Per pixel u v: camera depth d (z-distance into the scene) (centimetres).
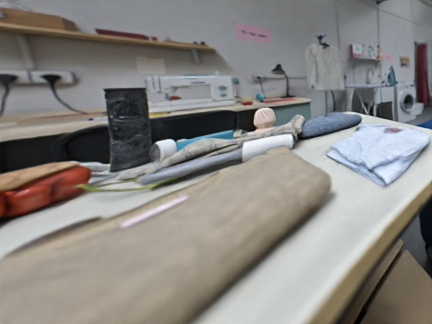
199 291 18.2
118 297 17.3
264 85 223.7
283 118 173.9
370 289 51.8
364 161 36.4
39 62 155.7
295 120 64.5
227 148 46.2
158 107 143.0
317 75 224.0
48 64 157.0
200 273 18.4
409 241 98.5
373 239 22.2
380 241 22.8
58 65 158.4
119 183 43.2
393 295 51.4
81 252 25.2
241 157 45.4
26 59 153.1
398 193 29.4
